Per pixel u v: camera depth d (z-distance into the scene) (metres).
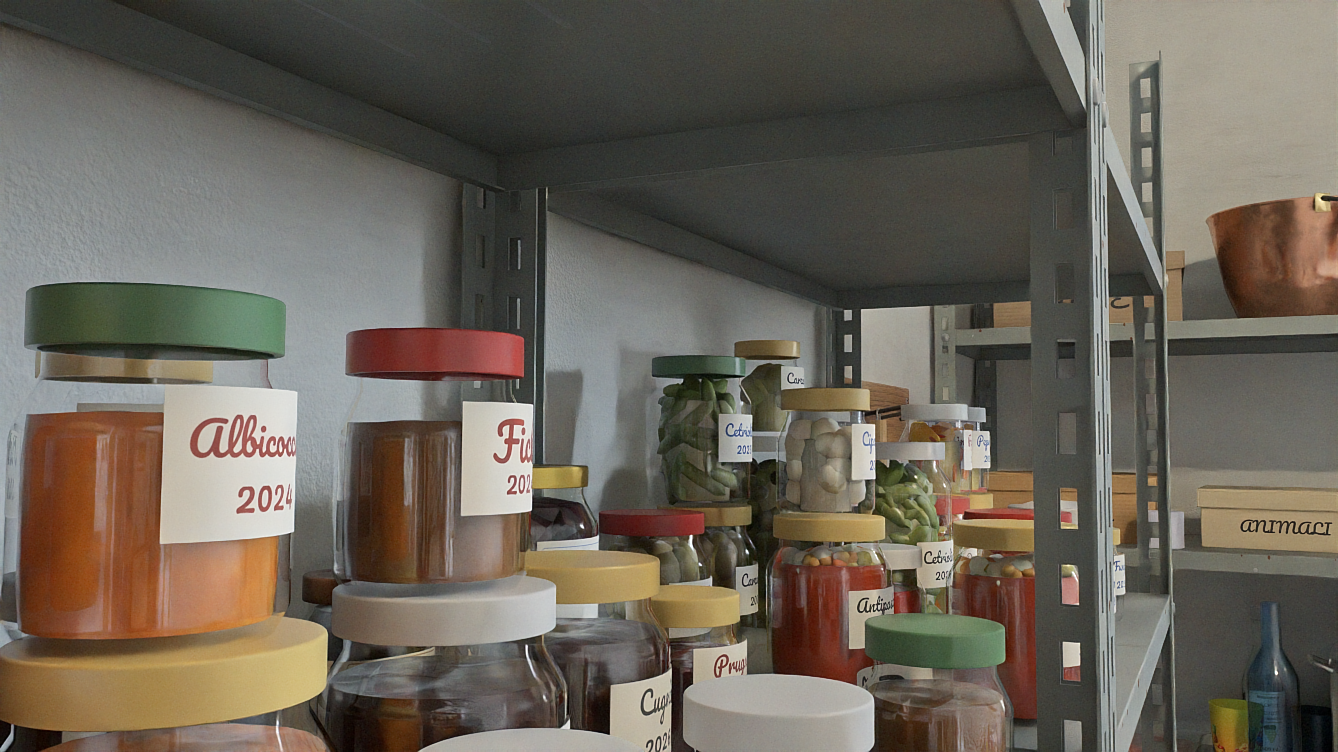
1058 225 1.004
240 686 0.258
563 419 0.875
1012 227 1.014
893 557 0.835
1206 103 2.160
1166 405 1.238
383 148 0.655
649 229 0.970
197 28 0.536
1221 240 1.895
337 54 0.570
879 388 1.619
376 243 0.686
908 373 1.833
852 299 1.431
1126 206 0.806
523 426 0.379
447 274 0.748
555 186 0.749
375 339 0.364
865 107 0.654
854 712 0.338
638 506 0.983
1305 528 1.787
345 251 0.661
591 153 0.735
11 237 0.481
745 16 0.516
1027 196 0.887
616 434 0.951
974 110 0.628
